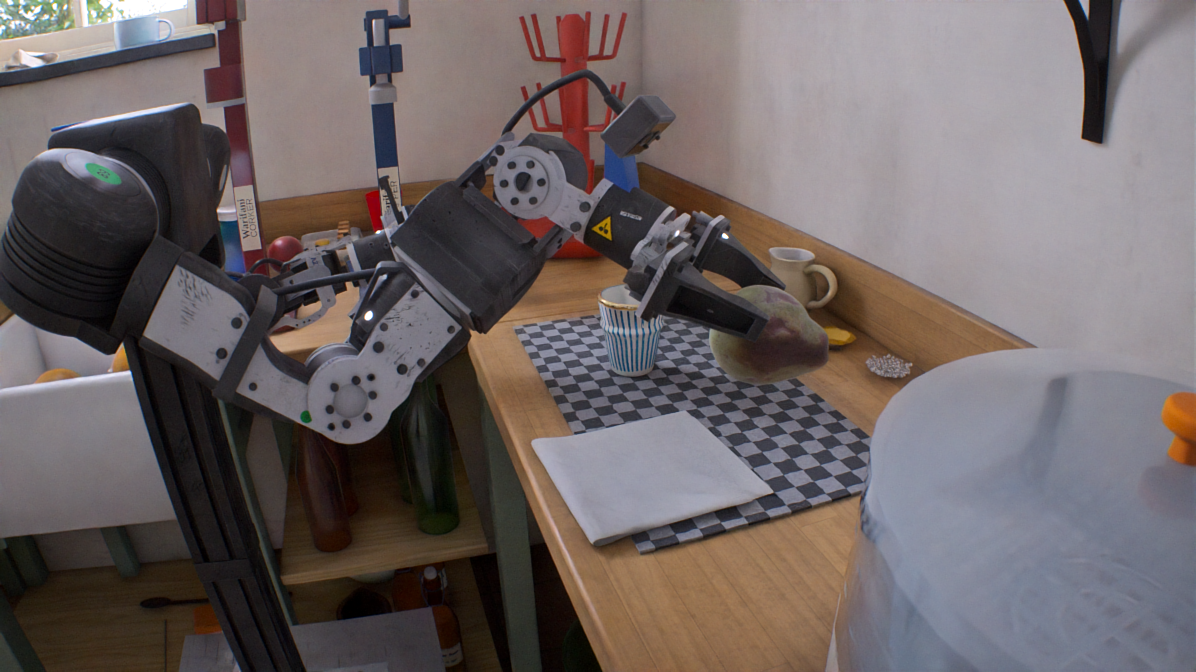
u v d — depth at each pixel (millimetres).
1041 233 620
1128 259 519
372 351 464
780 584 492
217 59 1269
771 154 1102
